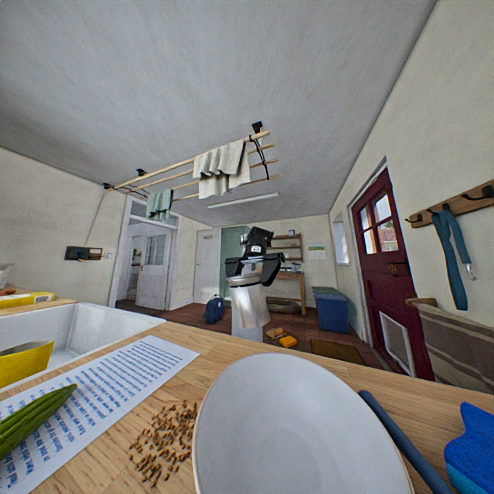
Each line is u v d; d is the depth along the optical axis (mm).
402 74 695
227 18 545
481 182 430
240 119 933
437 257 592
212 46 616
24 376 267
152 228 3166
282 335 1605
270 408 164
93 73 703
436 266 599
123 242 1875
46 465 123
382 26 565
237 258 336
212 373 225
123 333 477
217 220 3213
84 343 552
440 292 591
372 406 145
